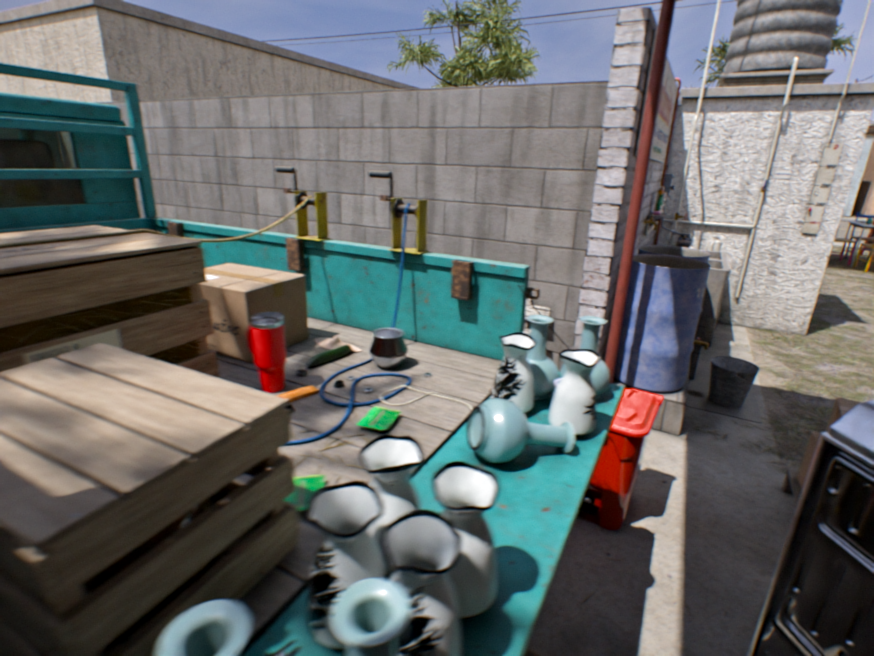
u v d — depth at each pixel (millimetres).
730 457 2626
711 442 2765
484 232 2887
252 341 1468
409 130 2937
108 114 2310
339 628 468
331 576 662
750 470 2517
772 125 4328
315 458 1148
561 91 2474
